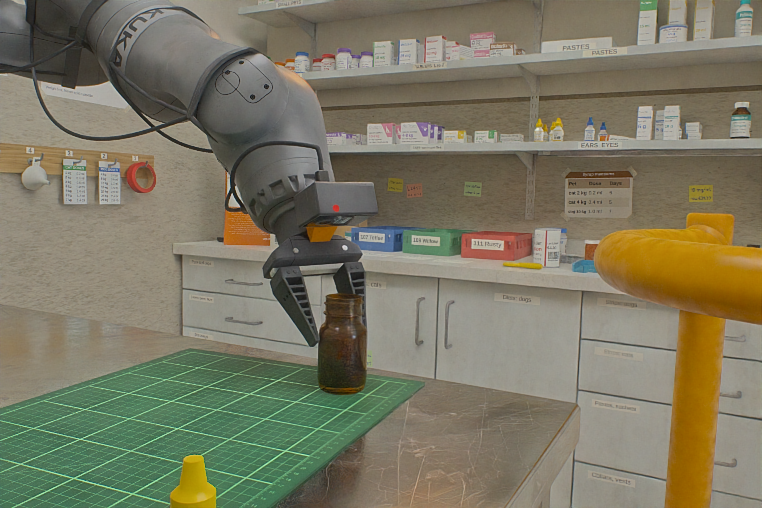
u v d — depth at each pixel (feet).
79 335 2.732
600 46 6.053
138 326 7.120
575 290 5.402
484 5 7.288
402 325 6.204
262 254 6.848
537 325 5.574
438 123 7.645
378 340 6.342
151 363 2.298
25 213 5.888
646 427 5.201
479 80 7.373
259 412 1.817
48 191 6.073
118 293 6.855
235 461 1.484
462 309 5.897
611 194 6.766
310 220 1.956
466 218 7.555
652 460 5.196
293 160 2.158
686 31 5.751
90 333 2.775
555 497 5.596
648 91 6.532
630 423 5.258
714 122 6.269
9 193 5.744
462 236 6.623
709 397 3.893
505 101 7.242
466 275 5.759
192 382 2.084
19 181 5.818
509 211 7.302
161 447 1.554
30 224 5.937
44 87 5.970
